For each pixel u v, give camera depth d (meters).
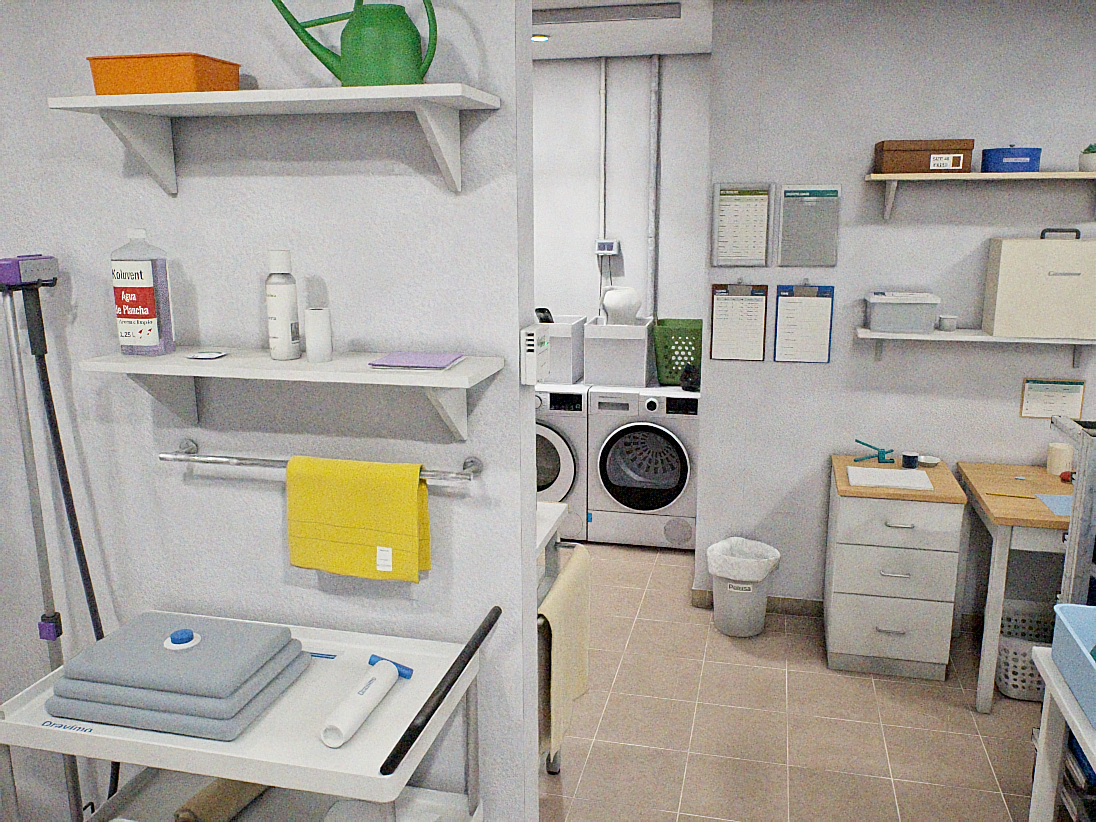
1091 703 1.796
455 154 1.726
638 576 4.534
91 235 1.977
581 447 4.862
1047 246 3.369
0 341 2.091
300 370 1.686
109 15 1.858
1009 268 3.414
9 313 1.945
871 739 3.153
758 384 3.924
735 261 3.825
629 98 5.140
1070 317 3.402
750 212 3.775
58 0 1.877
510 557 1.911
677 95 5.078
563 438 4.828
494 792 2.045
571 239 5.386
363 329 1.877
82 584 2.186
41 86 1.928
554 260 5.436
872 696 3.428
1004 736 3.169
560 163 5.306
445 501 1.918
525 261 1.823
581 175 5.293
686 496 4.790
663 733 3.193
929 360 3.744
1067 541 2.533
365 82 1.595
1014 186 3.536
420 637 2.003
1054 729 2.083
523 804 2.034
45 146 1.956
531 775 2.082
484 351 1.827
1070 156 3.471
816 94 3.627
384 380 1.650
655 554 4.817
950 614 3.456
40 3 1.887
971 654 3.744
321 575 2.027
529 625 1.997
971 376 3.720
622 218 5.292
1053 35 3.399
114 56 1.659
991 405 3.726
